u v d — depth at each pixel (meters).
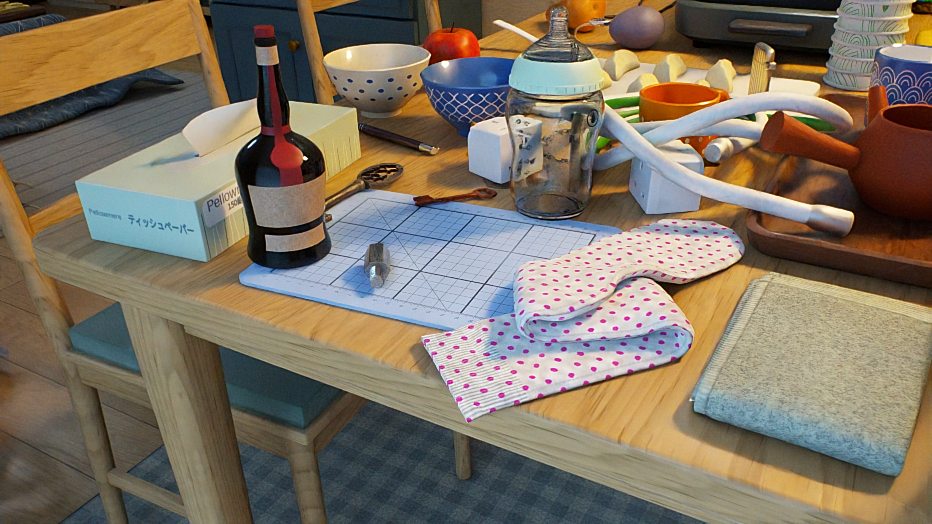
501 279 0.537
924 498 0.356
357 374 0.476
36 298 0.982
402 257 0.569
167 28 1.129
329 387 0.887
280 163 0.519
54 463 1.426
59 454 1.447
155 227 0.580
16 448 1.465
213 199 0.570
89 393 1.058
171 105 3.371
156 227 0.580
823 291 0.479
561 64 0.560
